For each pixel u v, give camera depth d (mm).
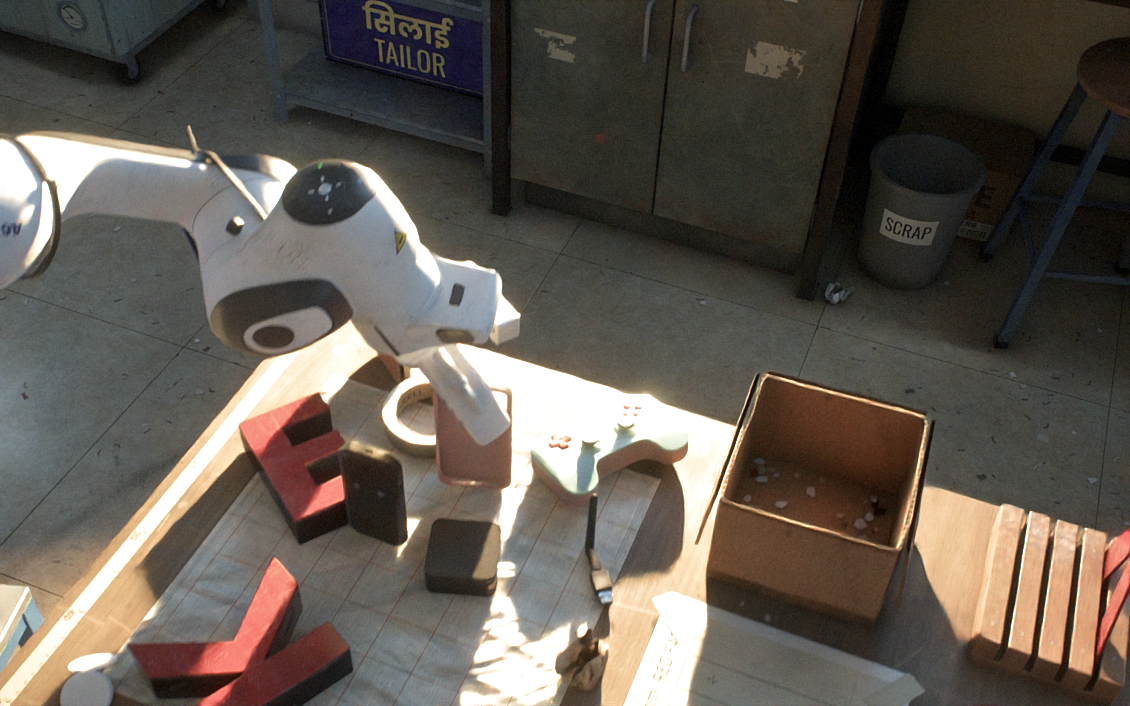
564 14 2496
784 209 2606
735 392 2508
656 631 1158
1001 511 1232
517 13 2536
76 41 3126
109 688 1074
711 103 2503
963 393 2528
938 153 2716
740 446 1201
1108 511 2320
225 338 979
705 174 2623
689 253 2821
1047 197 2687
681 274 2767
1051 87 2855
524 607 1176
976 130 2858
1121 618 1146
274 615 1114
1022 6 2759
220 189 1005
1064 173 2971
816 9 2287
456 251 2799
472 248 2808
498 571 1191
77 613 1157
